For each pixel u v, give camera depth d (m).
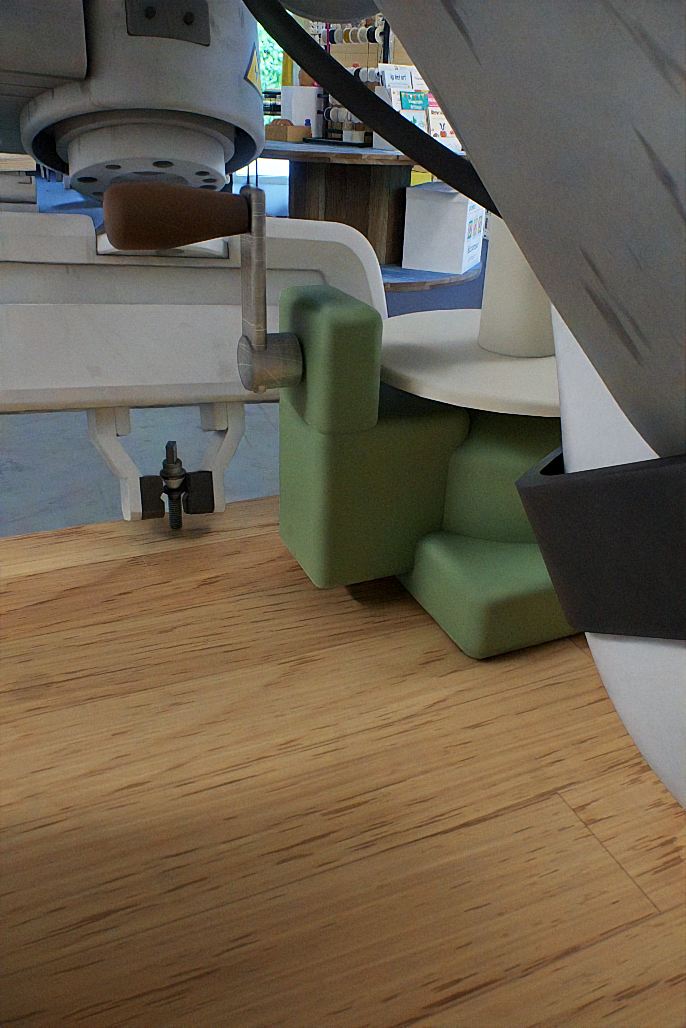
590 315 0.092
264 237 0.240
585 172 0.081
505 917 0.189
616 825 0.215
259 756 0.233
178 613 0.296
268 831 0.209
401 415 0.273
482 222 5.353
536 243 0.095
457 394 0.255
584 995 0.172
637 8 0.070
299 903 0.191
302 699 0.256
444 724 0.248
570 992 0.173
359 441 0.266
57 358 0.305
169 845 0.204
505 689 0.264
